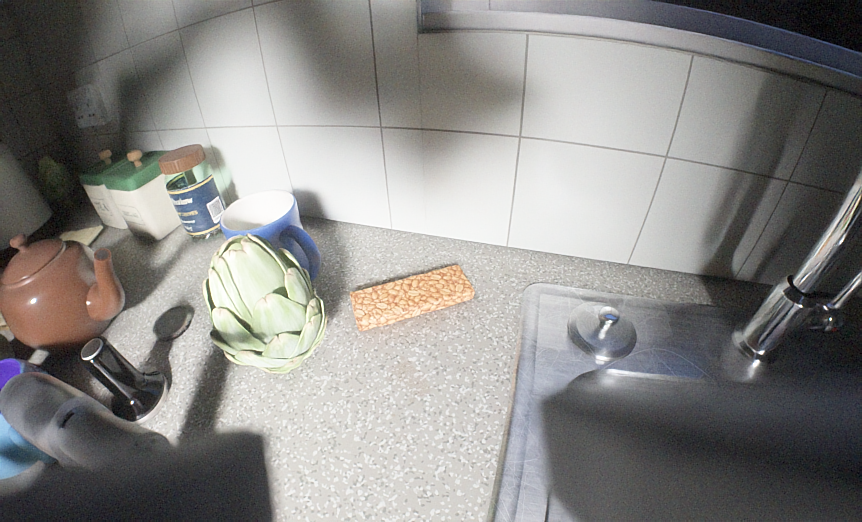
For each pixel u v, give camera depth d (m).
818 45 0.230
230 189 0.495
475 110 0.311
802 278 0.180
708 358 0.234
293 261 0.249
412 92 0.320
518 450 0.198
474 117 0.316
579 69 0.258
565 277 0.343
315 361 0.272
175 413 0.221
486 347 0.278
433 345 0.283
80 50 0.429
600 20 0.235
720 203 0.272
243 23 0.324
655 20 0.303
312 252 0.295
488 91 0.297
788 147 0.215
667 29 0.218
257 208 0.346
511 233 0.379
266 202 0.347
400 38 0.291
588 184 0.315
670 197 0.290
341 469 0.195
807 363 0.201
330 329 0.302
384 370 0.264
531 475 0.183
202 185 0.390
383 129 0.354
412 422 0.225
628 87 0.251
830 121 0.185
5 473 0.129
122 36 0.383
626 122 0.269
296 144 0.402
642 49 0.229
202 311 0.320
